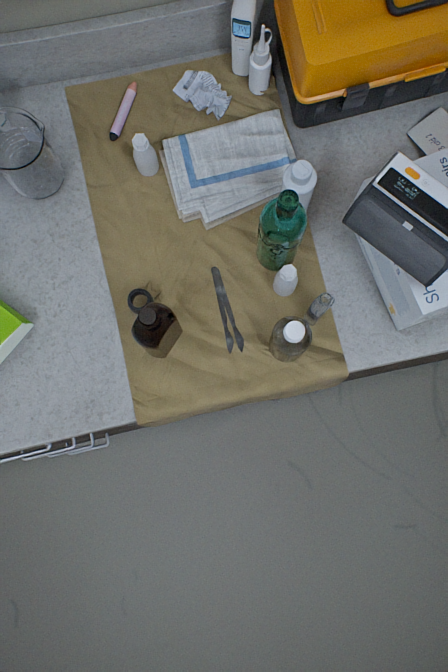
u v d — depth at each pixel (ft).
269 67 3.222
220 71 3.442
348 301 3.221
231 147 3.322
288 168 2.835
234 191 3.282
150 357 3.172
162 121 3.397
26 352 3.183
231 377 3.151
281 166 3.295
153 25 3.179
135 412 3.116
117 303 3.223
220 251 3.270
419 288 2.793
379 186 2.465
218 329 3.196
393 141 3.372
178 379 3.151
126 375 3.159
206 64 3.451
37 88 3.431
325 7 2.848
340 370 3.150
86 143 3.376
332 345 3.178
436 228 2.426
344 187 3.330
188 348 3.179
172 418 3.236
